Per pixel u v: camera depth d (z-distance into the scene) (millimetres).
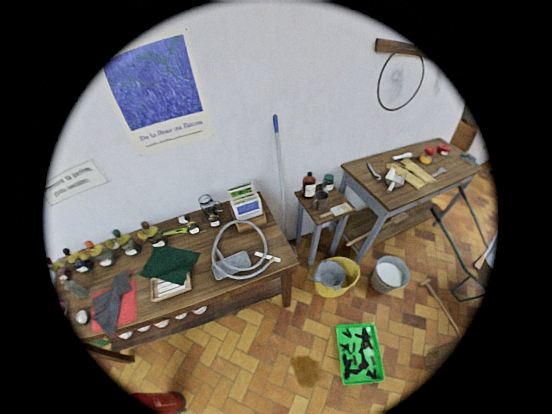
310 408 1187
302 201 1475
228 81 861
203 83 828
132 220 1198
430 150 1430
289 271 1106
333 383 1281
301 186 1567
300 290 1756
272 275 996
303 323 1576
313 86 1020
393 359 1334
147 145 921
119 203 1080
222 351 1471
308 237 2119
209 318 1412
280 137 1182
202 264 1040
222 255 1068
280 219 1780
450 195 2385
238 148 1132
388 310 1578
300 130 1197
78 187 908
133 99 757
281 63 881
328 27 813
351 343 1444
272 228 1166
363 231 1859
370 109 1262
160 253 1099
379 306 1608
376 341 1397
